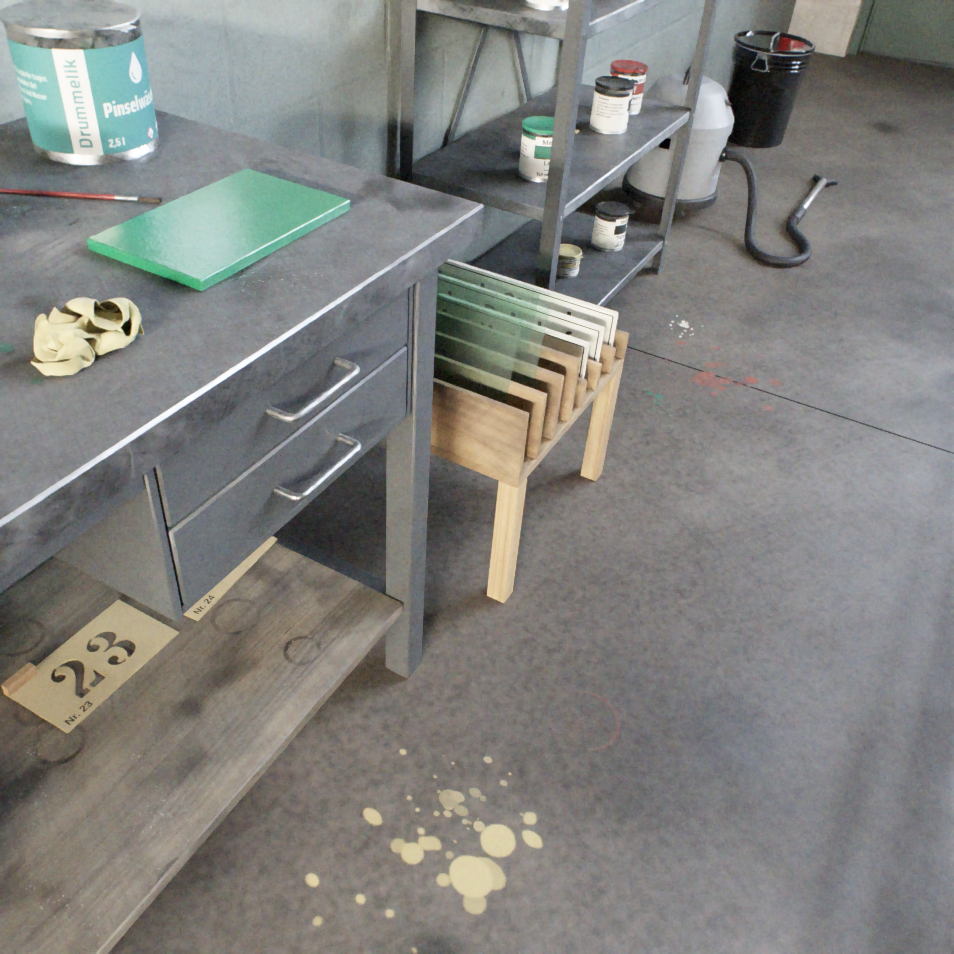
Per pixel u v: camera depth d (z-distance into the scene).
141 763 1.273
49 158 1.169
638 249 2.860
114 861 1.164
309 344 0.920
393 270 1.014
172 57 1.498
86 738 1.298
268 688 1.384
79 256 0.975
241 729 1.326
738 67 3.891
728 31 4.299
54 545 0.774
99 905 1.121
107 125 1.146
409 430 1.311
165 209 1.047
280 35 1.699
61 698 1.344
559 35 1.831
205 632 1.460
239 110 1.674
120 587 0.987
